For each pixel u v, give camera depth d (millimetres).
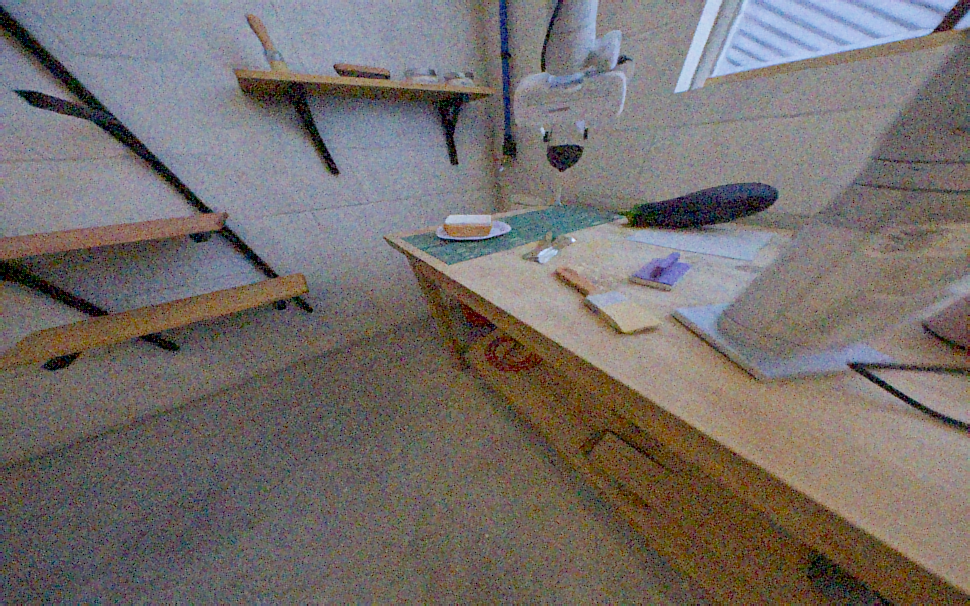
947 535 132
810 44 486
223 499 797
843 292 177
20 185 594
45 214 636
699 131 607
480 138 1103
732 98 540
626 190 815
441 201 1187
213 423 1035
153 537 723
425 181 1090
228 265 901
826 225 174
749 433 182
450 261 499
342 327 1324
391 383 1172
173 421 1052
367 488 804
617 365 245
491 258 506
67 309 757
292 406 1088
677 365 241
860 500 146
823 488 152
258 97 704
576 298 357
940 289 159
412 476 828
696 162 644
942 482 152
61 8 502
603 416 852
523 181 1135
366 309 1335
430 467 849
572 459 739
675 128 638
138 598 621
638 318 289
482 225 603
